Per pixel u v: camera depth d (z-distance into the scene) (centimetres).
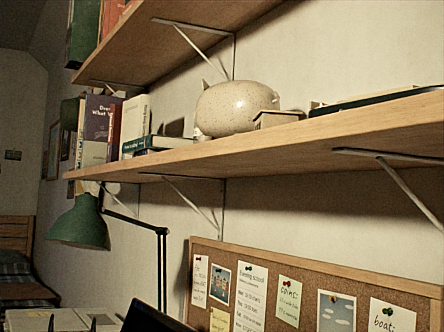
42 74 501.1
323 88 91.8
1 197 480.9
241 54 122.9
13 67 491.3
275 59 108.1
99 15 173.5
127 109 146.7
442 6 69.1
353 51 85.2
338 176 85.8
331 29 91.2
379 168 74.0
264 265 102.3
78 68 181.4
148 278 171.0
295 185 97.2
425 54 71.1
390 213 74.4
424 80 70.8
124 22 123.8
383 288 72.6
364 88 81.9
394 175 55.6
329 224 86.9
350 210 82.3
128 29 128.4
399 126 39.2
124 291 195.5
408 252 70.7
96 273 240.6
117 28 129.9
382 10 79.7
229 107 86.1
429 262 67.3
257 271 104.4
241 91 85.8
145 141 117.4
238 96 85.7
